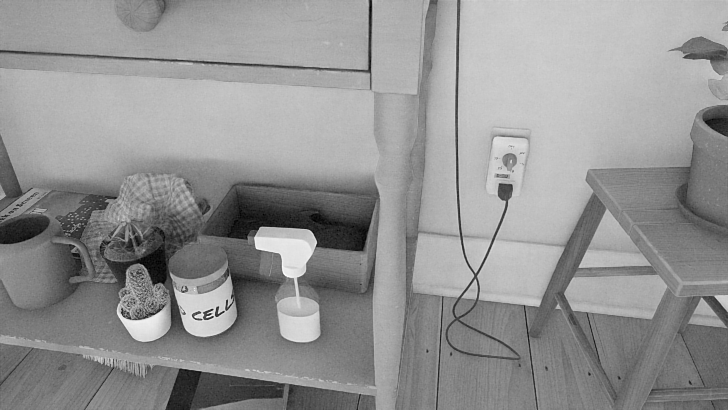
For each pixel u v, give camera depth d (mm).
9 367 1020
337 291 920
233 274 940
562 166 997
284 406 919
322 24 474
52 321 862
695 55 678
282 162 1096
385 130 517
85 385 984
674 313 665
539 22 864
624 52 868
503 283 1152
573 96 921
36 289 863
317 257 885
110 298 906
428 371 1010
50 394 968
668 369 1013
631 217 740
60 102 1106
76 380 993
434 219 1111
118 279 889
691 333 1089
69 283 904
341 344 820
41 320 863
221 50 504
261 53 499
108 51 524
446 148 1016
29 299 870
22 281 849
